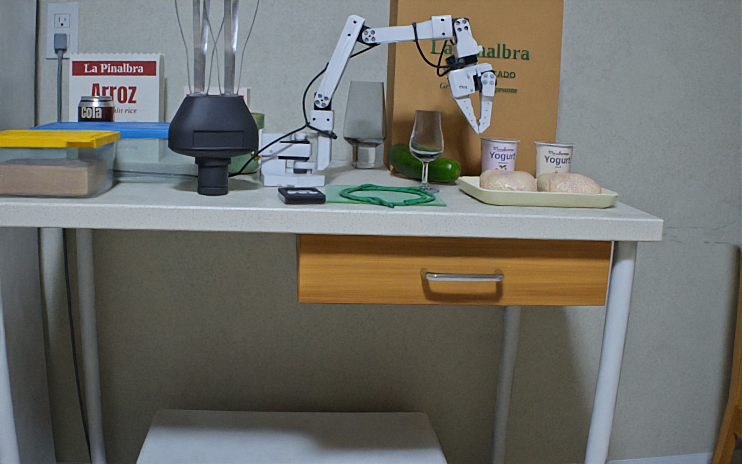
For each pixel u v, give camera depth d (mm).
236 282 1579
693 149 1609
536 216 963
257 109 1510
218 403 1631
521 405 1697
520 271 1007
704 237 1655
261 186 1109
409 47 1296
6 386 985
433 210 961
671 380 1723
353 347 1631
